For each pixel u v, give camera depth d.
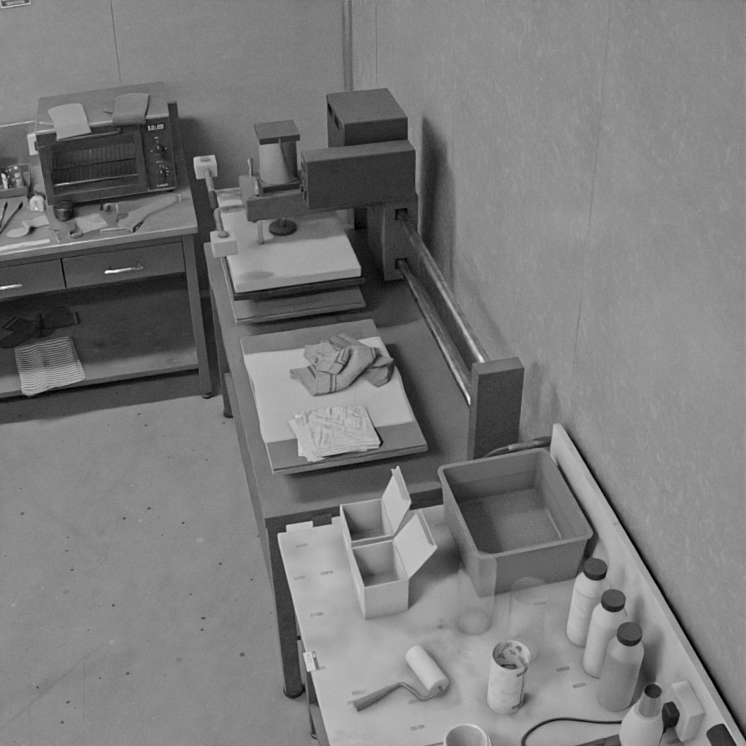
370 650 2.226
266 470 2.759
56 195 3.839
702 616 1.950
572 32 2.138
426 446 2.702
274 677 3.133
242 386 3.054
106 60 4.128
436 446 2.833
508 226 2.749
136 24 4.073
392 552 2.372
